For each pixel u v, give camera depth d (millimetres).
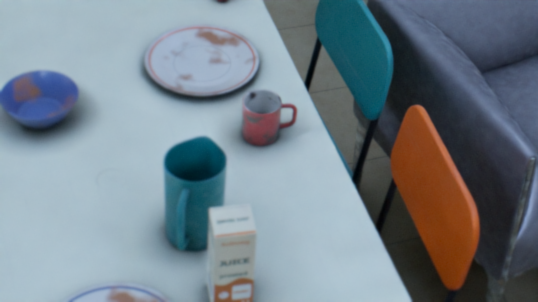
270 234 2447
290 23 4190
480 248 3036
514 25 3332
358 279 2388
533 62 3432
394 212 3569
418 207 2638
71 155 2541
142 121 2648
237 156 2604
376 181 3657
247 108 2647
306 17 4228
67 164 2520
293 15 4226
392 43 3133
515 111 3227
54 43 2807
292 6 4265
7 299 2240
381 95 2825
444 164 2531
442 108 3007
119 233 2396
